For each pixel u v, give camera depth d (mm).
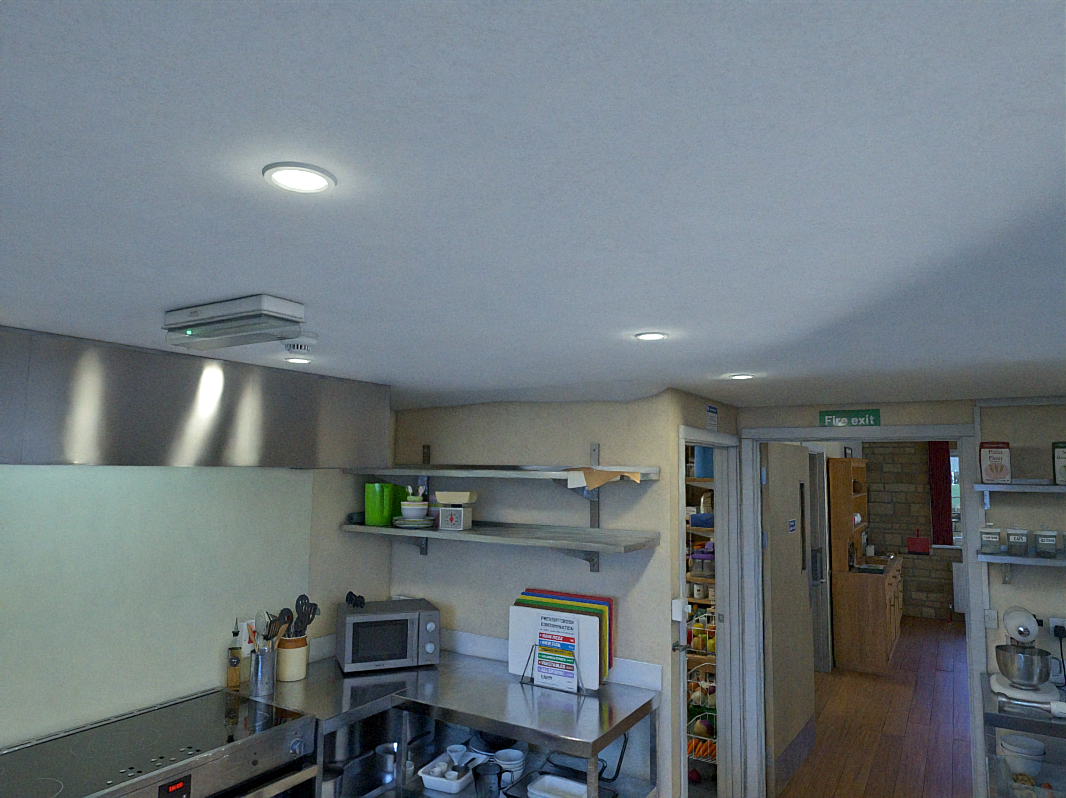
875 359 2256
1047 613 3196
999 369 2435
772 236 1084
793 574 4387
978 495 3366
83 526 2496
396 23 573
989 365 2348
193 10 559
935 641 7589
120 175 884
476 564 3544
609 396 3167
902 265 1226
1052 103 681
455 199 951
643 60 621
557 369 2584
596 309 1599
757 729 3807
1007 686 2967
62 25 580
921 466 8977
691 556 4241
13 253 1222
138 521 2665
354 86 670
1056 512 3214
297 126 750
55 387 1985
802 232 1063
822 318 1661
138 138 782
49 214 1027
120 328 1900
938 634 7919
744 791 3805
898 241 1098
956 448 8791
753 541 3905
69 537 2454
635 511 3119
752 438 3974
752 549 3904
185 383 2325
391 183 900
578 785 2721
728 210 978
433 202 963
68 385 2015
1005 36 578
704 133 754
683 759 3014
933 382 2812
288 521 3264
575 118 726
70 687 2435
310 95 687
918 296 1440
